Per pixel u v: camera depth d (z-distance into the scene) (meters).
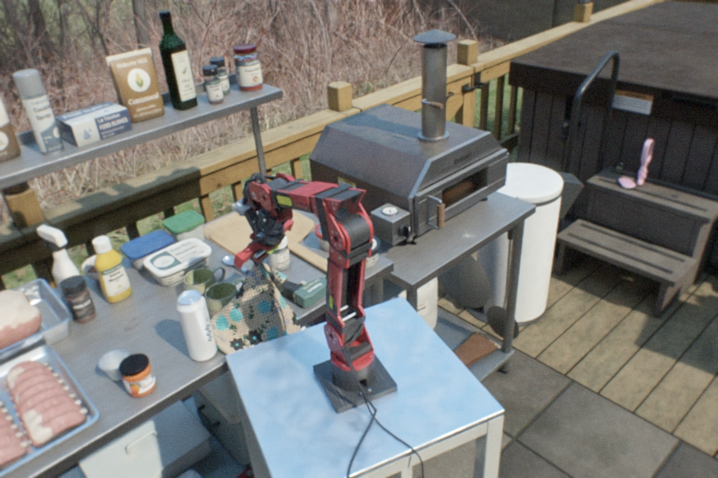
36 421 1.227
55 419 1.225
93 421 1.225
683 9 4.070
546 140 3.397
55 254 1.574
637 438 2.180
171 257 1.691
